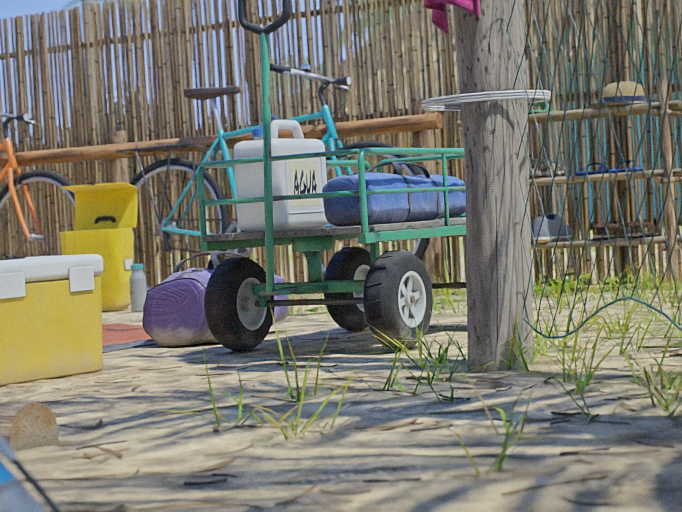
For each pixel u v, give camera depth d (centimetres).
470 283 362.4
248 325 454.5
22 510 152.8
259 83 775.0
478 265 360.3
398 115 734.6
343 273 498.1
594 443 243.3
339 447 257.0
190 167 762.2
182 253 803.8
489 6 357.6
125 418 316.7
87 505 216.0
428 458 238.5
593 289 626.1
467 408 295.8
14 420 276.0
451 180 472.3
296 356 432.7
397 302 421.1
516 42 374.8
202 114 792.2
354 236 507.4
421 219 455.8
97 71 824.7
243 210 438.6
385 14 735.7
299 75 715.3
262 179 434.9
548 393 314.9
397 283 421.3
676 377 297.8
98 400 346.1
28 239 808.4
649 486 204.3
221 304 444.7
